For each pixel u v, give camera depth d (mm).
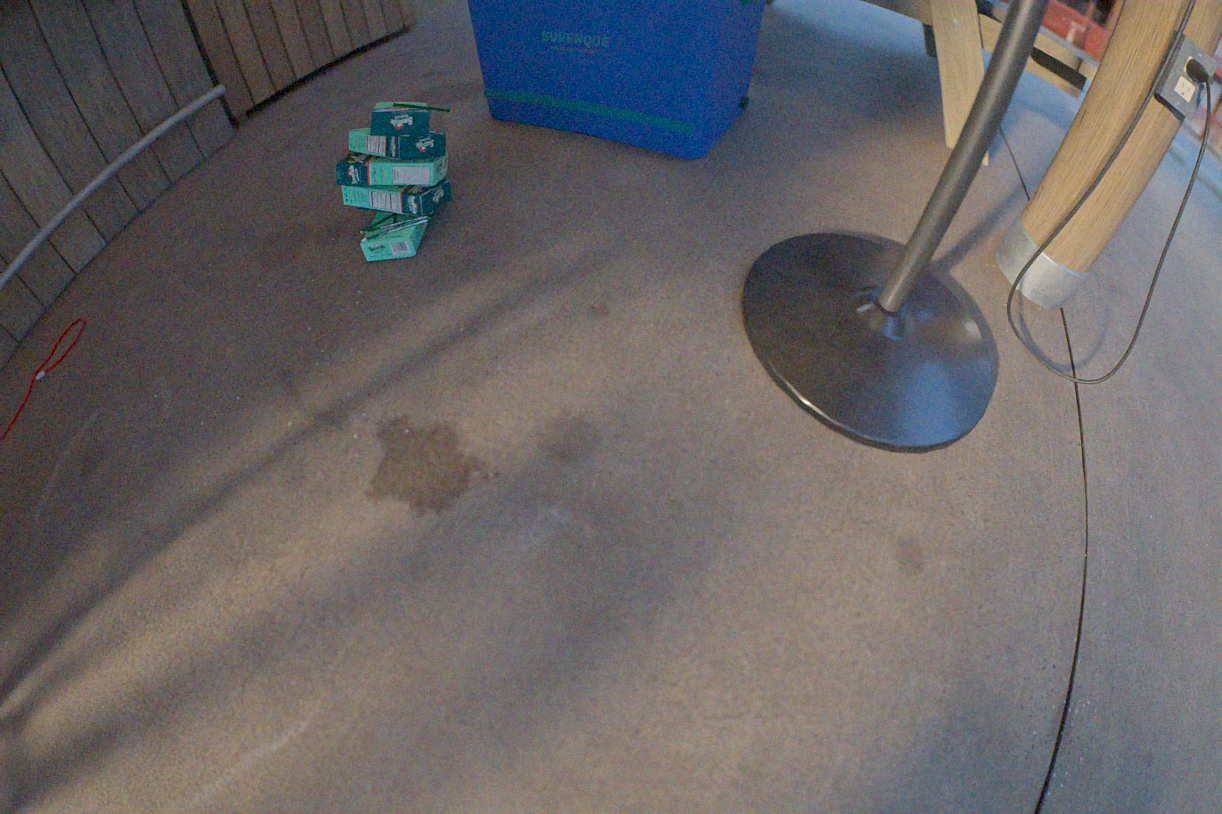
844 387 566
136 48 705
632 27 701
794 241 725
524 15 758
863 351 585
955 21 750
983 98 324
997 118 328
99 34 573
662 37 695
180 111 889
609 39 740
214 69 1021
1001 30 264
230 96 1132
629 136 910
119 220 936
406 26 1627
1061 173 535
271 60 1189
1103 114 400
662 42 704
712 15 629
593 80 832
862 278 657
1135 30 262
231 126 1149
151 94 835
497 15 777
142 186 961
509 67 881
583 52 785
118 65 686
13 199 574
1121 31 292
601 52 771
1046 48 566
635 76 786
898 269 543
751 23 776
